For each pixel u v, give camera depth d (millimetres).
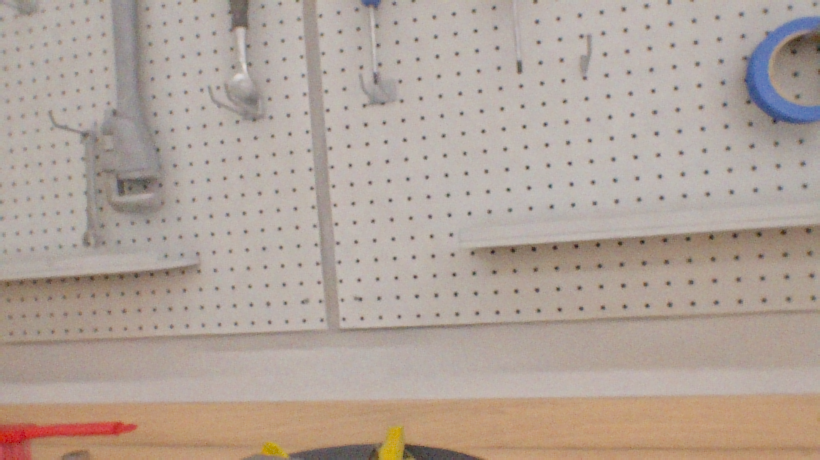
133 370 870
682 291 684
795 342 679
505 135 726
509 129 725
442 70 742
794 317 679
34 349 908
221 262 812
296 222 787
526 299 723
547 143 715
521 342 747
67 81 863
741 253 670
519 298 725
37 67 874
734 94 669
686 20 679
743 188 669
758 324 687
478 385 759
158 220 833
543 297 719
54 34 866
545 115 715
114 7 811
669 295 687
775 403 666
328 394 804
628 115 694
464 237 640
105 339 880
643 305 694
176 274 828
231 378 836
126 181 843
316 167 803
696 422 685
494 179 730
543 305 719
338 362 800
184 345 851
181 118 823
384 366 786
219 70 809
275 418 800
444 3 740
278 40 789
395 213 758
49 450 856
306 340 810
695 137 679
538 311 720
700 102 677
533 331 743
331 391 803
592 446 711
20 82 881
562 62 710
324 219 802
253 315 803
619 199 698
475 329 759
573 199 709
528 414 727
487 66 729
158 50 829
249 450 796
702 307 680
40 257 877
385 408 766
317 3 777
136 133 790
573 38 707
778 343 683
